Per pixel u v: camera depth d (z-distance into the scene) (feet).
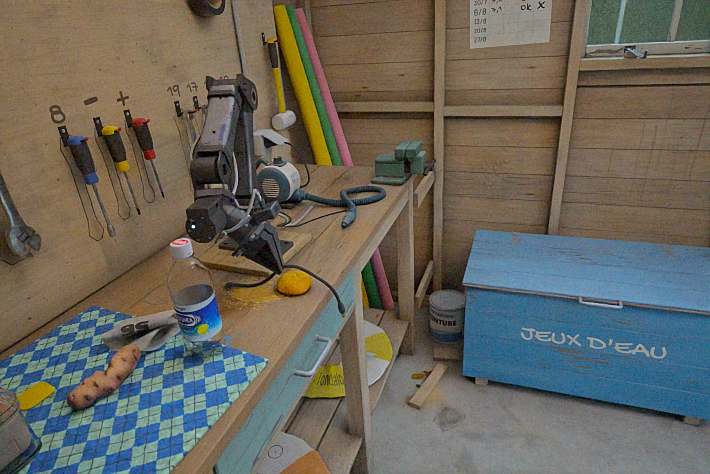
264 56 5.482
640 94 5.746
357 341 4.271
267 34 5.503
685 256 5.717
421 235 7.593
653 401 5.415
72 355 2.807
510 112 6.194
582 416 5.631
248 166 3.581
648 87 5.687
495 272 5.674
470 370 6.114
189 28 4.247
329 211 4.697
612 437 5.332
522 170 6.613
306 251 3.911
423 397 5.986
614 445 5.234
